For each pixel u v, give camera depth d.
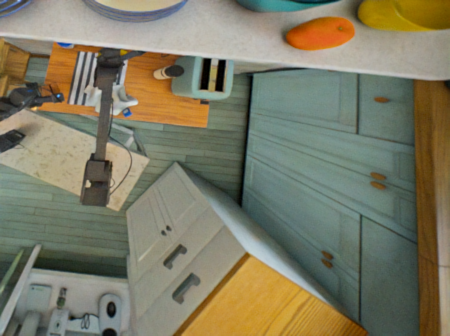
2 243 1.337
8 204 1.371
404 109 0.651
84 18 0.243
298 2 0.184
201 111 0.728
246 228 0.886
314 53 0.238
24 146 0.859
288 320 0.610
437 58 0.238
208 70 0.570
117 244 1.340
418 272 0.549
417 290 0.563
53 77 0.743
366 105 0.750
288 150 1.031
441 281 0.515
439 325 0.503
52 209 1.367
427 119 0.582
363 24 0.243
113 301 1.079
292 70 1.095
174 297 0.676
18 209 1.366
